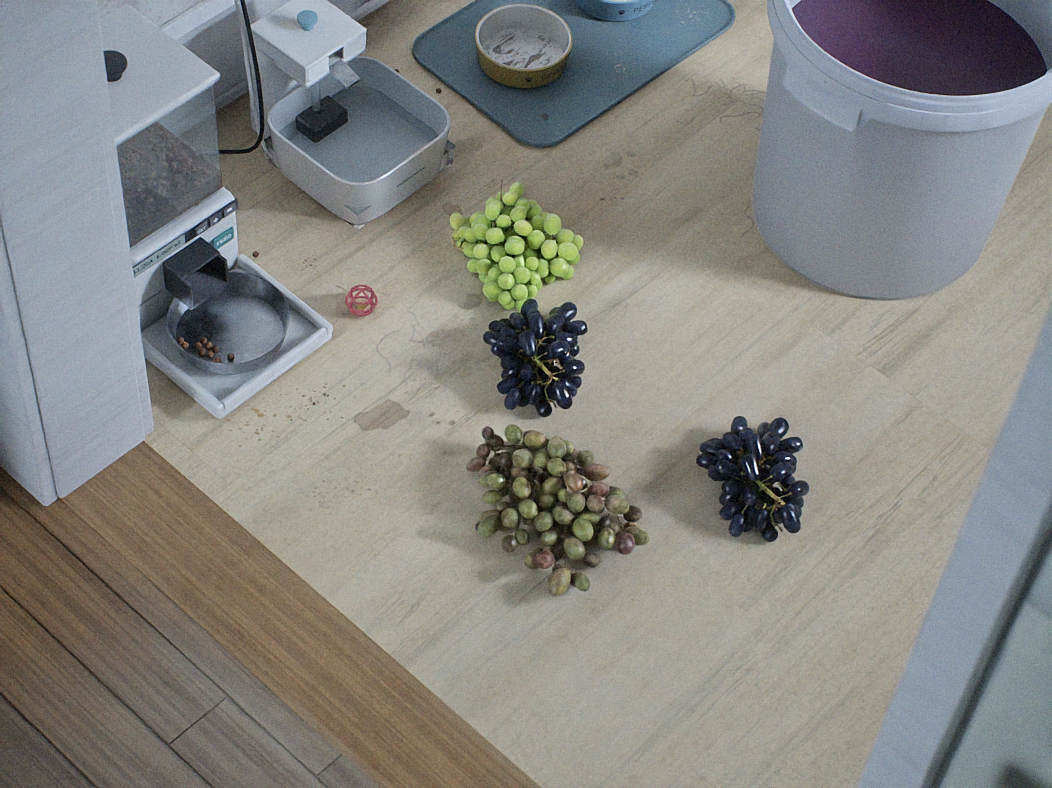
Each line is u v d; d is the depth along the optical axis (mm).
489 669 2290
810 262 2636
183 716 2232
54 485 2366
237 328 2533
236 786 2186
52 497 2377
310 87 2715
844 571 2398
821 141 2471
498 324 2547
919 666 1307
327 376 2522
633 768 2227
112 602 2312
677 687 2291
